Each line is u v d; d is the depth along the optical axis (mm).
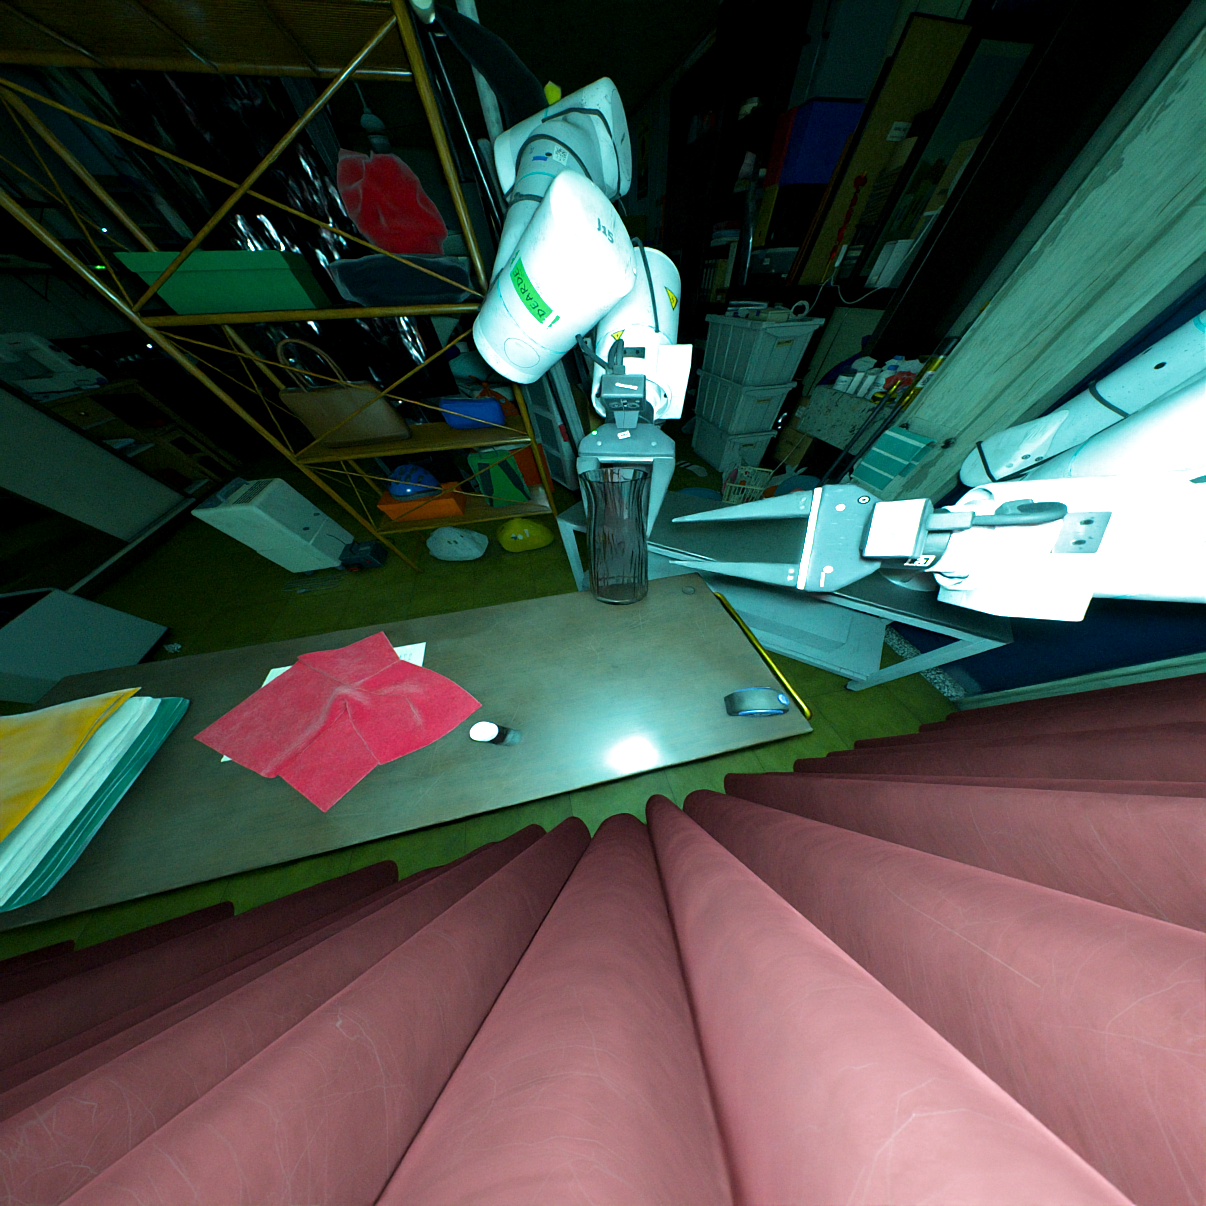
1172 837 154
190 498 2101
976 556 198
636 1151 105
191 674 492
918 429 944
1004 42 994
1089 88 938
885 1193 61
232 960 452
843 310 1895
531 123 403
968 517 162
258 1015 204
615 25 2180
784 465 2278
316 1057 147
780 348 1698
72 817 335
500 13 2051
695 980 167
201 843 341
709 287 2477
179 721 438
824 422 1279
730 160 2045
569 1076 124
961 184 1080
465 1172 99
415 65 522
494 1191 92
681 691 452
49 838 321
